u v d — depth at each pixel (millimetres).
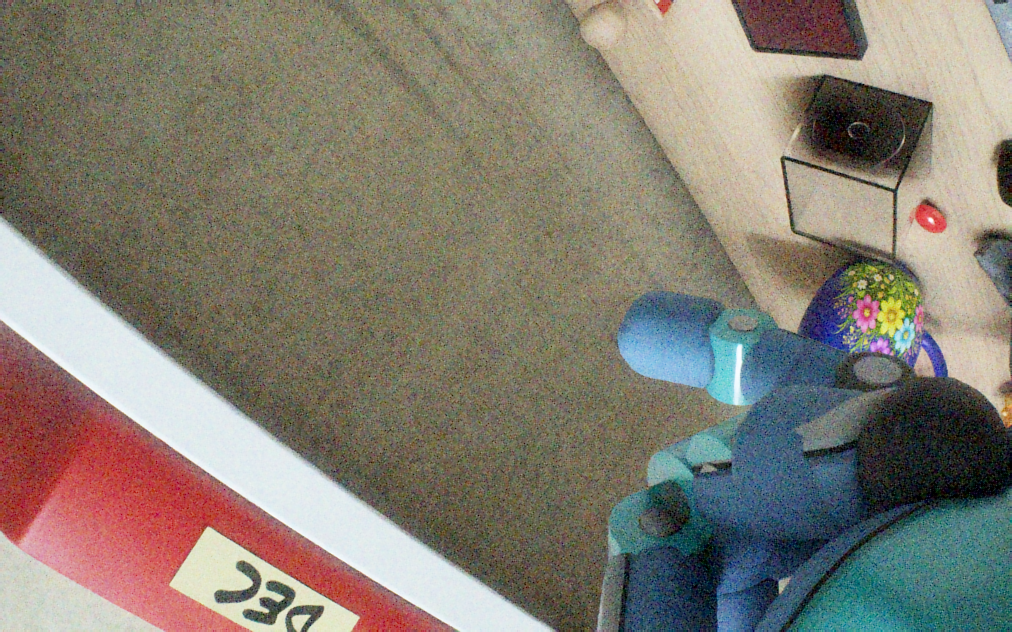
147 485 239
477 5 599
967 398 79
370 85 555
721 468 108
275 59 508
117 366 220
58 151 432
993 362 702
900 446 79
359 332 580
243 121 502
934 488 77
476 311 643
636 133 725
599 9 542
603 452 761
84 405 229
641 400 784
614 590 110
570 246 695
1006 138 493
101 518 231
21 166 419
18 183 420
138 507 238
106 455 230
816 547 120
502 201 642
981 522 70
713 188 747
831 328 646
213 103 487
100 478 230
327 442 576
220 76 487
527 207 659
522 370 682
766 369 157
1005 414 705
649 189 746
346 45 538
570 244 695
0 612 438
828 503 89
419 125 585
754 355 159
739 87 615
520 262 663
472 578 318
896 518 72
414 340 610
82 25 427
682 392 823
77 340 212
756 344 160
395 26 559
